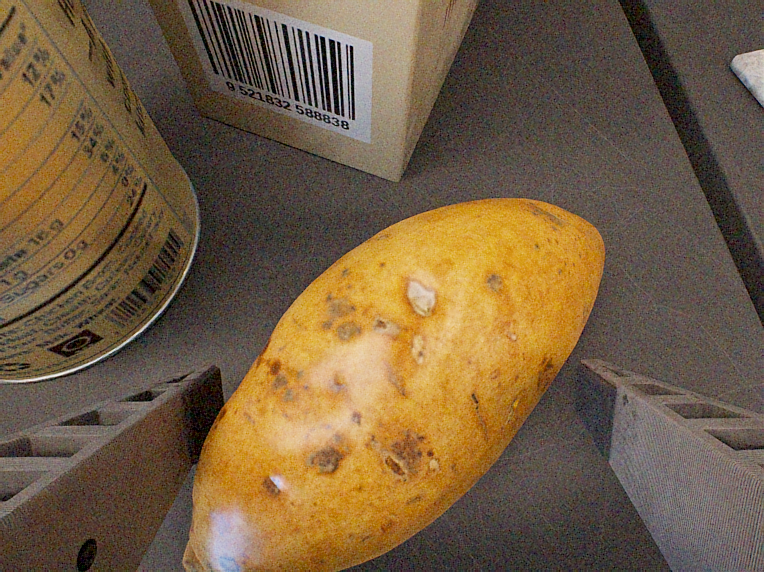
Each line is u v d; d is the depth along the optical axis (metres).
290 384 0.081
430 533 0.113
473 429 0.082
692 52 0.177
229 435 0.082
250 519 0.077
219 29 0.117
